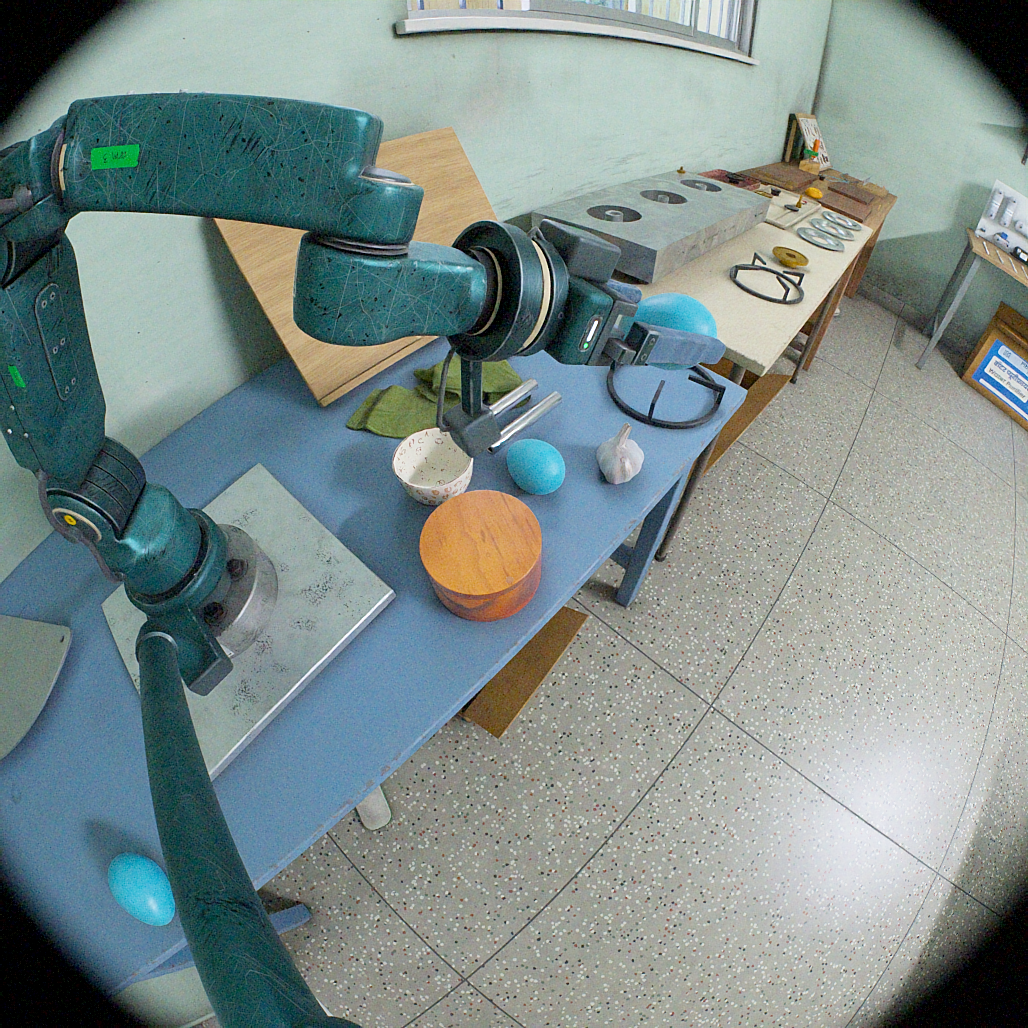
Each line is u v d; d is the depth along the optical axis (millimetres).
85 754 332
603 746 1010
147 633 237
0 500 432
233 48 355
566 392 630
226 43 343
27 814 272
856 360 1918
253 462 575
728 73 1115
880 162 1736
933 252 1835
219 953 62
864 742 939
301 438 598
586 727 1040
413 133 645
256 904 85
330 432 601
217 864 91
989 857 643
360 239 139
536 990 667
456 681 402
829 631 1138
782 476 1481
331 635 413
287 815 325
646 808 914
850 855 770
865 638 1112
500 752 1011
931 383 1837
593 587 1266
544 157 886
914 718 950
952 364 1964
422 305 173
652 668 1120
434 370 619
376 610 435
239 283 602
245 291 617
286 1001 56
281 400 651
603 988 662
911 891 666
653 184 975
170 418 632
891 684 1020
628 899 790
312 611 428
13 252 104
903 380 1838
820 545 1309
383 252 147
